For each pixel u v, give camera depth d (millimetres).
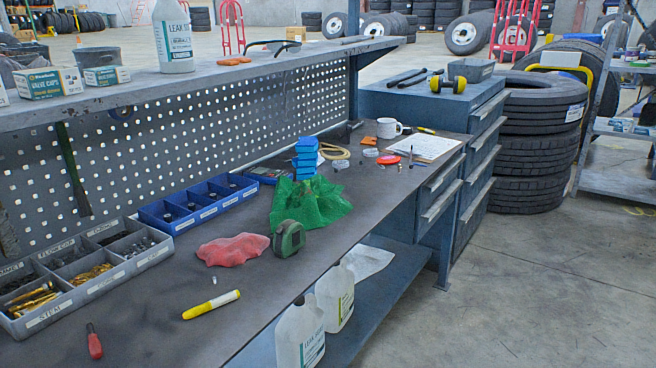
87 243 1039
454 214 2046
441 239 2261
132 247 1028
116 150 1154
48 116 736
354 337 1629
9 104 744
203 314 844
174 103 1278
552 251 2539
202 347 763
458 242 2312
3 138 926
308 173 1451
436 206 1674
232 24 24883
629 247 2566
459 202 2152
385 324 1994
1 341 785
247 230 1148
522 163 2795
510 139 2758
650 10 7082
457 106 1958
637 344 1856
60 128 984
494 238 2685
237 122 1520
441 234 2250
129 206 1226
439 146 1752
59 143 1026
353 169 1544
